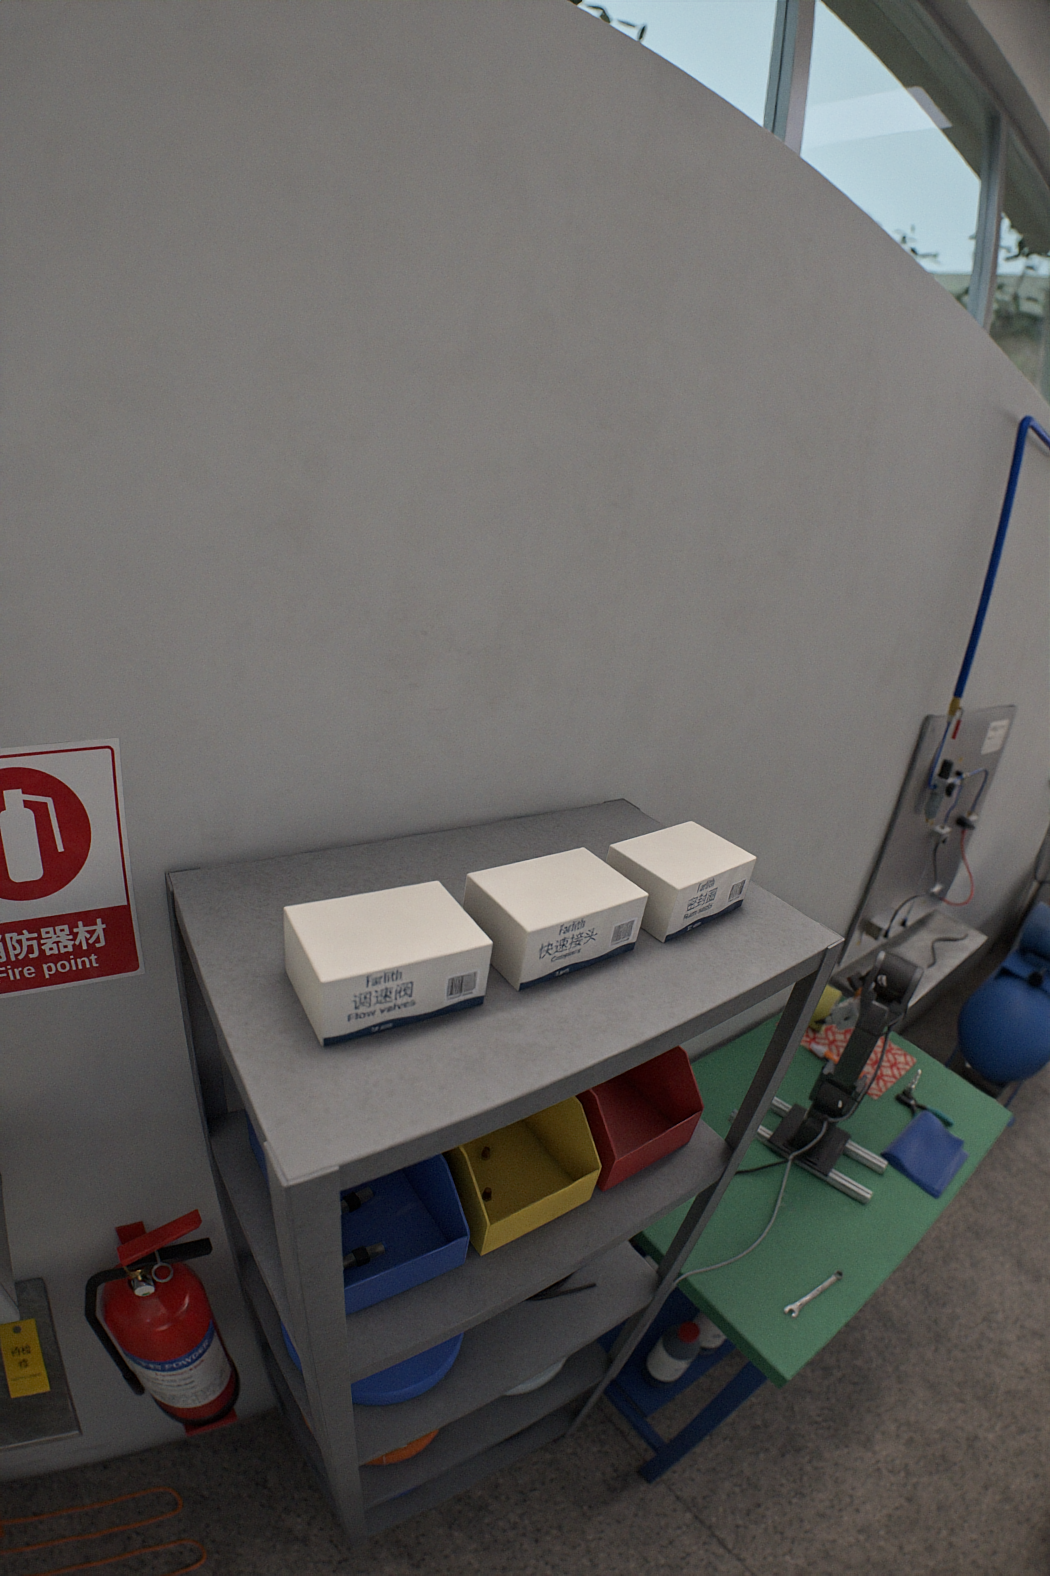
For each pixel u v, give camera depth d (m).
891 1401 1.259
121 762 0.564
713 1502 1.042
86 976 0.607
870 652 1.245
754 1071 1.419
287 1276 0.411
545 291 0.617
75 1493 0.809
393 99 0.455
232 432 0.516
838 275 0.833
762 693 1.077
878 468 1.051
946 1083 1.408
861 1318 1.513
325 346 0.528
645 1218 0.702
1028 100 0.980
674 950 0.624
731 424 0.825
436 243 0.539
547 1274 0.623
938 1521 0.913
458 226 0.542
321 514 0.589
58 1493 0.792
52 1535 0.698
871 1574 0.818
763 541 0.944
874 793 1.495
